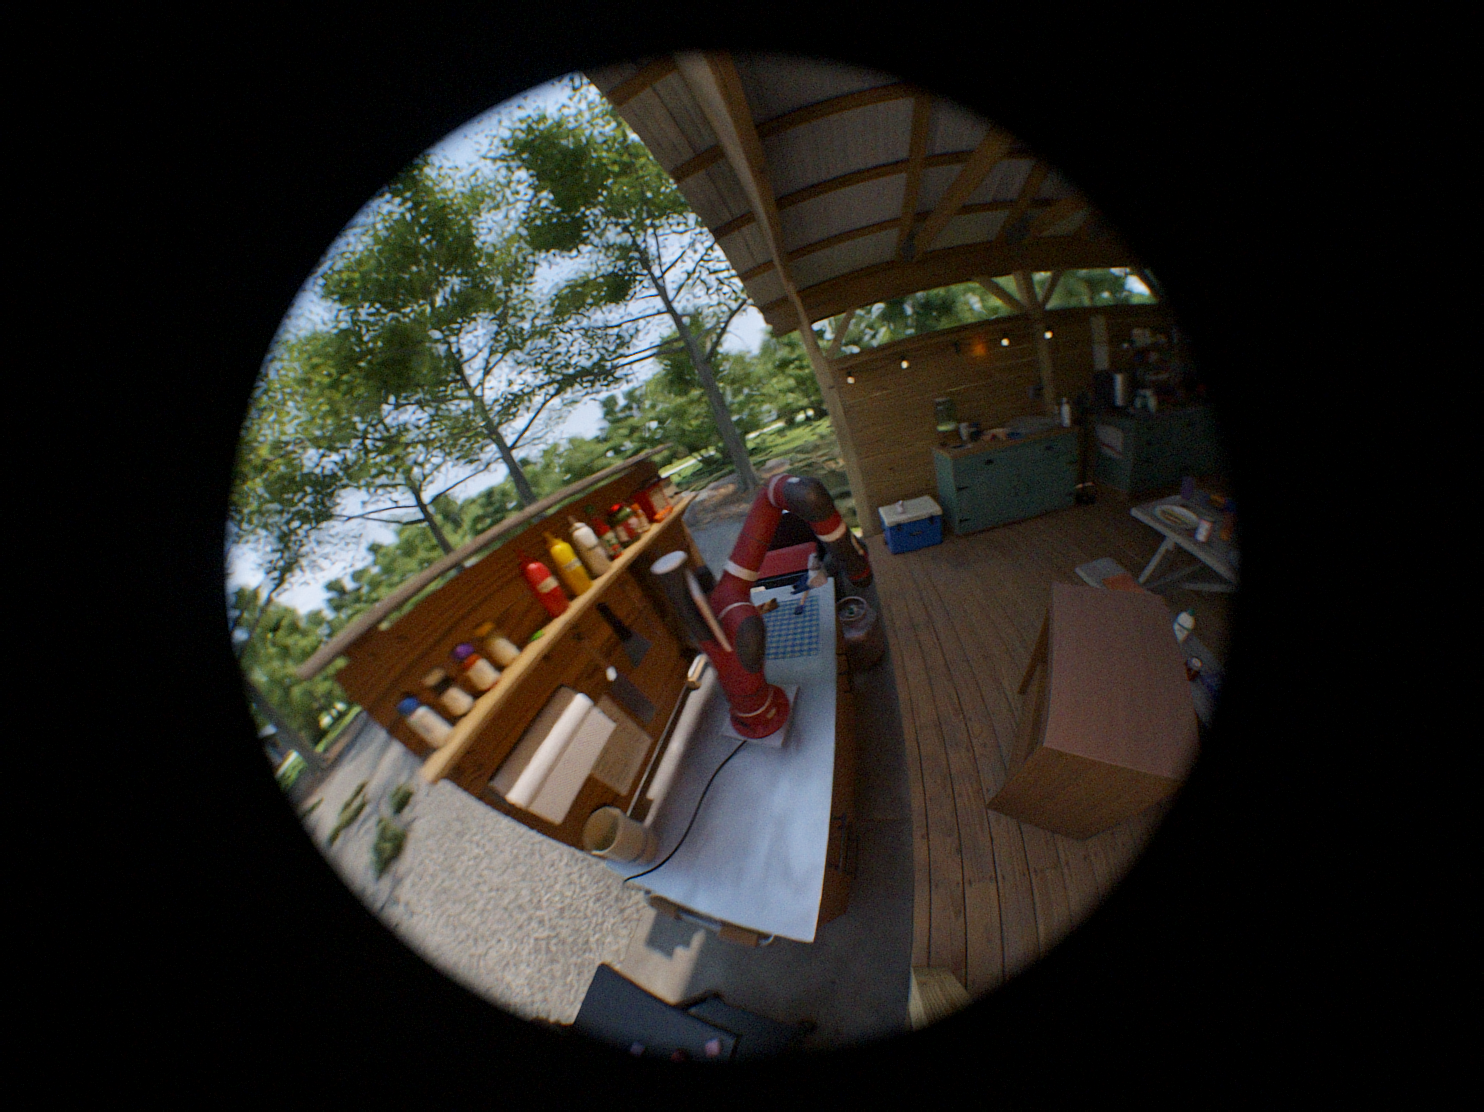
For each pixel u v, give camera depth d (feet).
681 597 2.044
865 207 4.088
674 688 3.469
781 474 2.616
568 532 2.590
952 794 2.954
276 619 15.118
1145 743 0.766
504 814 1.296
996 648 4.558
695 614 2.115
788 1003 1.218
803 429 53.675
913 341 6.601
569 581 2.202
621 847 1.574
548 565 2.318
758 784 2.173
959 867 2.036
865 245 5.497
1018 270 4.098
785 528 5.765
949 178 2.717
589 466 67.401
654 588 3.444
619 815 1.765
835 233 5.052
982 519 7.377
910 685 4.991
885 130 1.907
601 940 2.285
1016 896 1.302
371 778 7.115
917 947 1.392
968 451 6.500
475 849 3.984
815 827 1.666
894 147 2.265
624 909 2.823
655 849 1.816
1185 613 1.274
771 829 1.768
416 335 16.372
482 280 13.041
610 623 2.748
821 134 2.207
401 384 16.578
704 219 4.224
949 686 4.520
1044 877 1.269
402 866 3.065
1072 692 1.535
